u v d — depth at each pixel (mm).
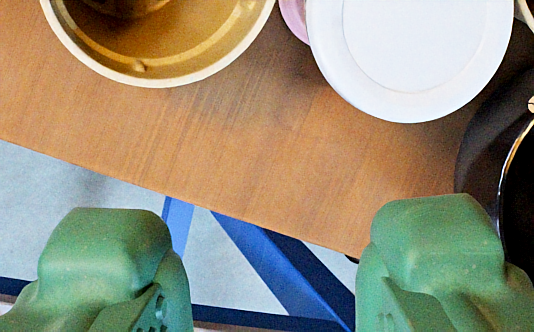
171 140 453
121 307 113
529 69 457
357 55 365
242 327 633
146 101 444
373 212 493
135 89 441
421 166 494
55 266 116
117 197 1368
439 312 108
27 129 431
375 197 491
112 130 443
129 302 115
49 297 117
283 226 481
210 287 1446
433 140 492
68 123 436
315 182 479
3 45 418
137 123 446
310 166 476
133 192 1373
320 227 487
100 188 1357
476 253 113
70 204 1351
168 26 409
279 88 461
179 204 1251
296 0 429
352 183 485
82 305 114
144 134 448
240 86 455
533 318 107
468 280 113
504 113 433
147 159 452
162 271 120
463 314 106
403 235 115
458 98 379
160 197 1386
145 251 118
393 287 115
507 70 495
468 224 115
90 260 115
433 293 112
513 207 499
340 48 359
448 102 378
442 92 377
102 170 447
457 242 113
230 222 982
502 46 379
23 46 421
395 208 120
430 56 374
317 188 481
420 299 111
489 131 435
